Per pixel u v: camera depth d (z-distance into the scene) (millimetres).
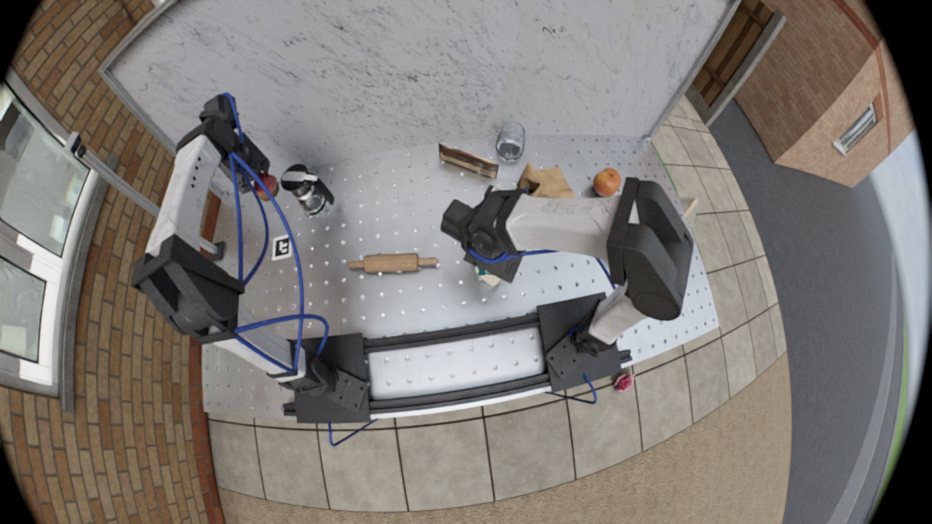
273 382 604
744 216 1649
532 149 823
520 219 342
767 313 1358
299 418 547
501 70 606
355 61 522
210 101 320
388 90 619
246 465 1131
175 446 866
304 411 553
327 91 576
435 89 641
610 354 590
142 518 419
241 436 1188
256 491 1081
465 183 780
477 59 571
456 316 662
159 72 320
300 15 381
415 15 447
